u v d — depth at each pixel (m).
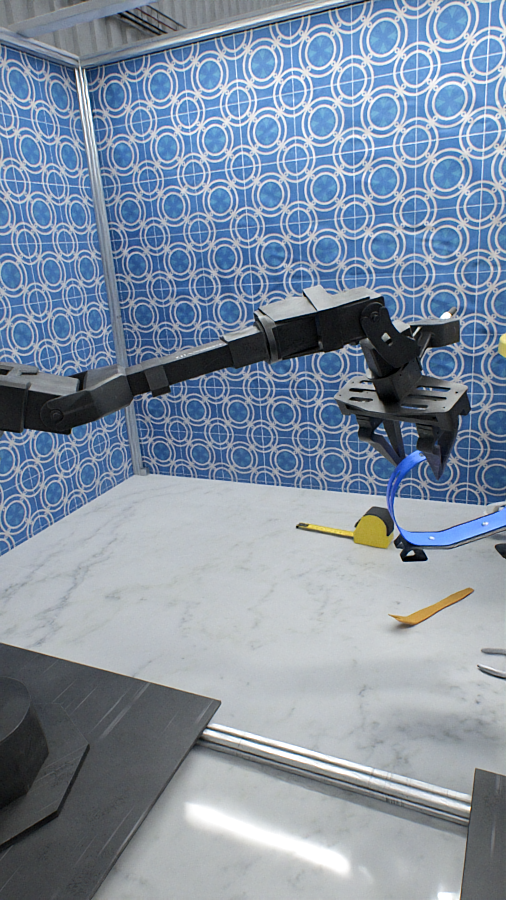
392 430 0.698
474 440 1.217
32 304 1.227
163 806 0.623
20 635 0.933
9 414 0.488
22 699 0.634
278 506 1.328
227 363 0.547
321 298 0.568
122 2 1.023
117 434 1.515
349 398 0.668
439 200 1.099
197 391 1.447
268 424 1.398
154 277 1.393
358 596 0.966
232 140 1.216
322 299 0.566
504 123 1.020
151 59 1.229
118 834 0.567
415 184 1.107
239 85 1.175
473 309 1.137
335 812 0.601
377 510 1.112
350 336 0.567
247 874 0.548
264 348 0.548
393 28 1.040
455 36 1.008
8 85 1.134
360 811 0.600
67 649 0.890
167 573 1.082
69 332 1.331
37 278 1.234
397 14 1.031
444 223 1.108
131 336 1.473
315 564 1.073
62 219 1.287
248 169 1.222
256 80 1.160
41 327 1.254
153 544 1.196
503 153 1.035
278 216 1.229
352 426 1.315
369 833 0.577
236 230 1.275
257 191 1.229
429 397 0.608
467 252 1.109
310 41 1.099
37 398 0.494
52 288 1.275
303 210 1.204
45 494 1.299
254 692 0.774
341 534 1.177
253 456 1.444
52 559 1.167
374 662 0.811
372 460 1.322
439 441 0.652
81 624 0.949
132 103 1.276
